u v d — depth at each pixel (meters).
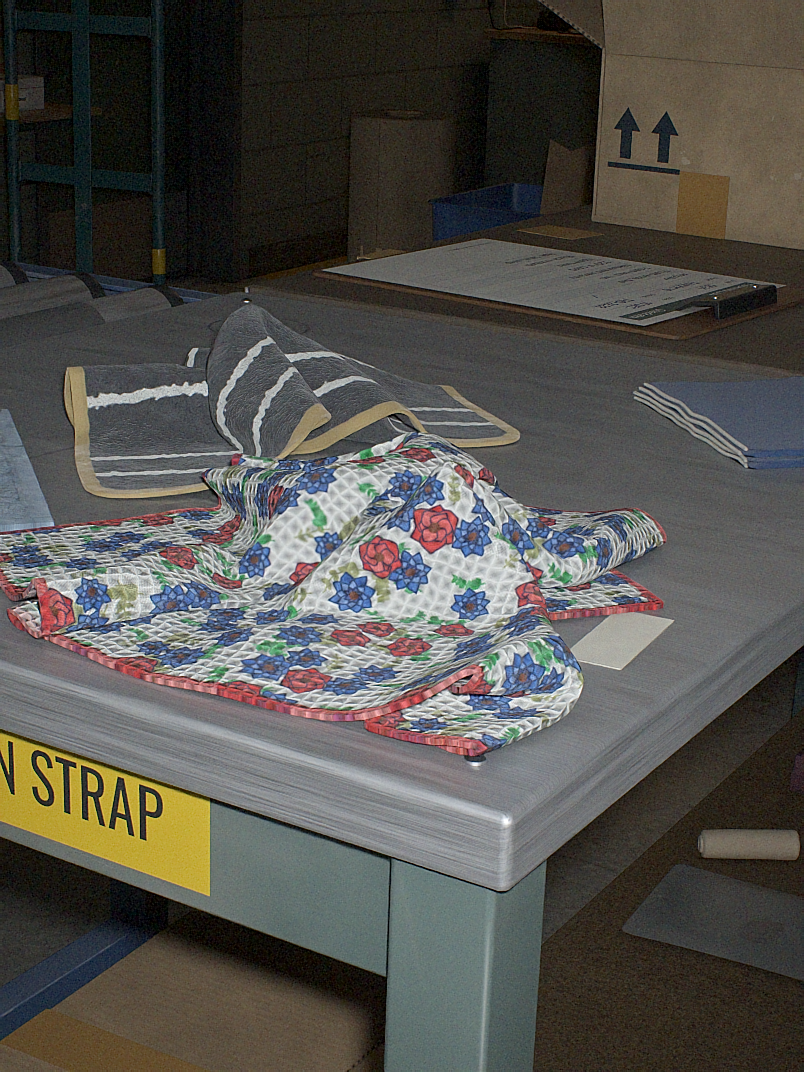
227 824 0.687
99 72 5.566
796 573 0.820
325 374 0.995
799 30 1.567
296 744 0.635
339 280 1.415
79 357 1.160
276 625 0.708
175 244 6.026
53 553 0.802
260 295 1.363
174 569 0.742
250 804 0.645
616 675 0.703
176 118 5.911
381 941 0.662
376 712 0.644
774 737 2.353
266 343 0.973
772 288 1.373
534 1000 0.658
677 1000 1.770
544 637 0.659
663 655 0.723
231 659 0.686
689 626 0.754
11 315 1.339
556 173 3.865
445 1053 0.639
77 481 0.913
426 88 6.835
